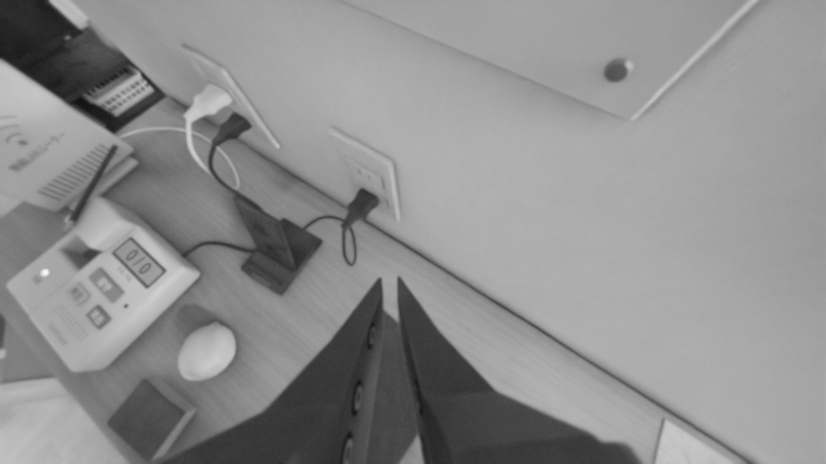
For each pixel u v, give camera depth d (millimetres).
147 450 314
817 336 131
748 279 128
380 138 218
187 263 407
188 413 337
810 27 63
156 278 373
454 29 106
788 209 95
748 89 77
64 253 392
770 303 131
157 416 327
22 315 396
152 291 366
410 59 138
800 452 238
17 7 1048
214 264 427
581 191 143
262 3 168
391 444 332
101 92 1442
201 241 443
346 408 61
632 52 81
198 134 527
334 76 187
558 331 355
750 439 279
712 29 68
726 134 89
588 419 347
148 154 513
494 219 218
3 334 1001
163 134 532
